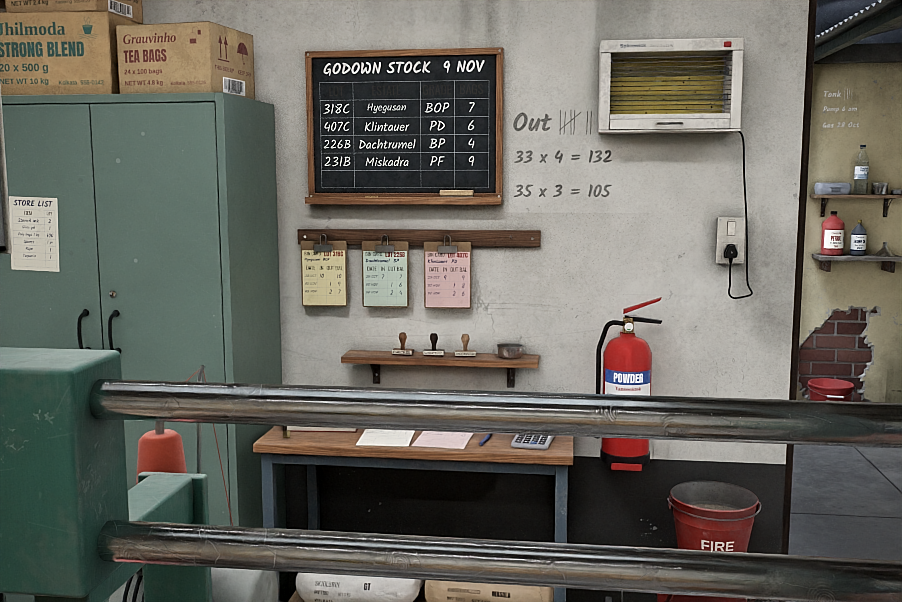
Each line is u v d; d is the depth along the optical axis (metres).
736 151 2.658
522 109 2.723
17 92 2.563
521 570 0.505
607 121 2.577
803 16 2.583
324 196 2.818
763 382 2.739
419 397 0.503
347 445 2.431
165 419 0.525
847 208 5.345
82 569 0.523
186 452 2.564
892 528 3.778
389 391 0.509
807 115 2.722
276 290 2.868
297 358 2.926
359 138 2.786
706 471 2.799
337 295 2.837
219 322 2.498
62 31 2.531
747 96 2.633
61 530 0.519
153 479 0.748
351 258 2.857
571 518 2.877
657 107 2.660
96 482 0.535
